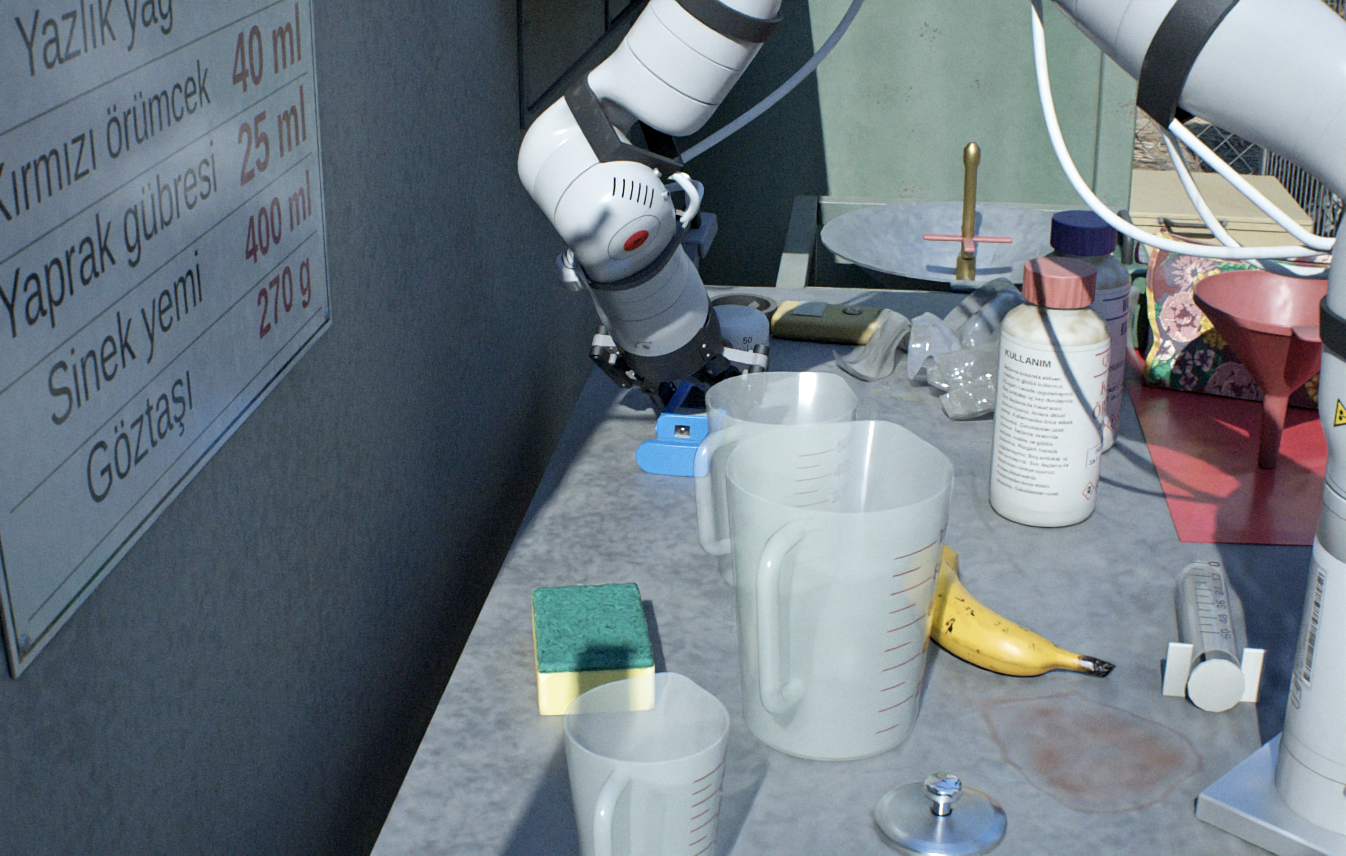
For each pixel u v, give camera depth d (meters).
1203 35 0.812
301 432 0.989
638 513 1.240
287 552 0.972
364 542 1.126
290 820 0.988
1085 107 2.245
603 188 1.059
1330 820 0.838
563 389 1.851
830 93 2.299
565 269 1.261
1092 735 0.962
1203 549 1.179
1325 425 0.801
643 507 1.250
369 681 1.148
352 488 1.094
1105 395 1.195
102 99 0.697
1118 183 2.268
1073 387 1.171
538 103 1.564
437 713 0.989
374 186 1.113
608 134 1.059
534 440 1.700
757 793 0.914
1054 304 1.165
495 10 1.440
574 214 1.066
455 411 1.366
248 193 0.876
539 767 0.938
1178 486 1.275
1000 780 0.922
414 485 1.248
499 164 1.486
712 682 1.022
